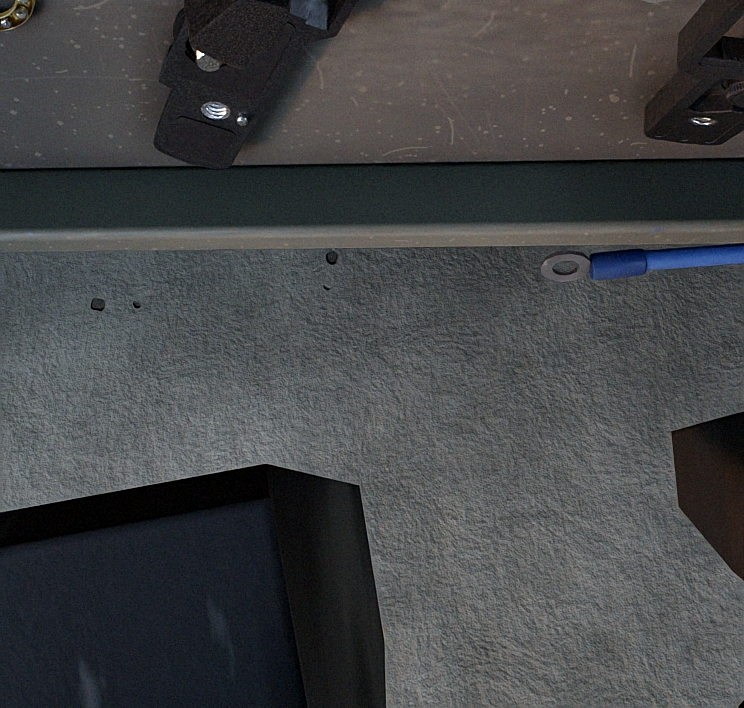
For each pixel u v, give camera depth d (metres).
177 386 0.353
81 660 0.054
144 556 0.054
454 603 0.317
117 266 0.376
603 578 0.319
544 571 0.320
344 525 0.097
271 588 0.055
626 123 0.299
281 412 0.348
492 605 0.316
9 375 0.357
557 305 0.363
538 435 0.341
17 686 0.054
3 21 0.262
